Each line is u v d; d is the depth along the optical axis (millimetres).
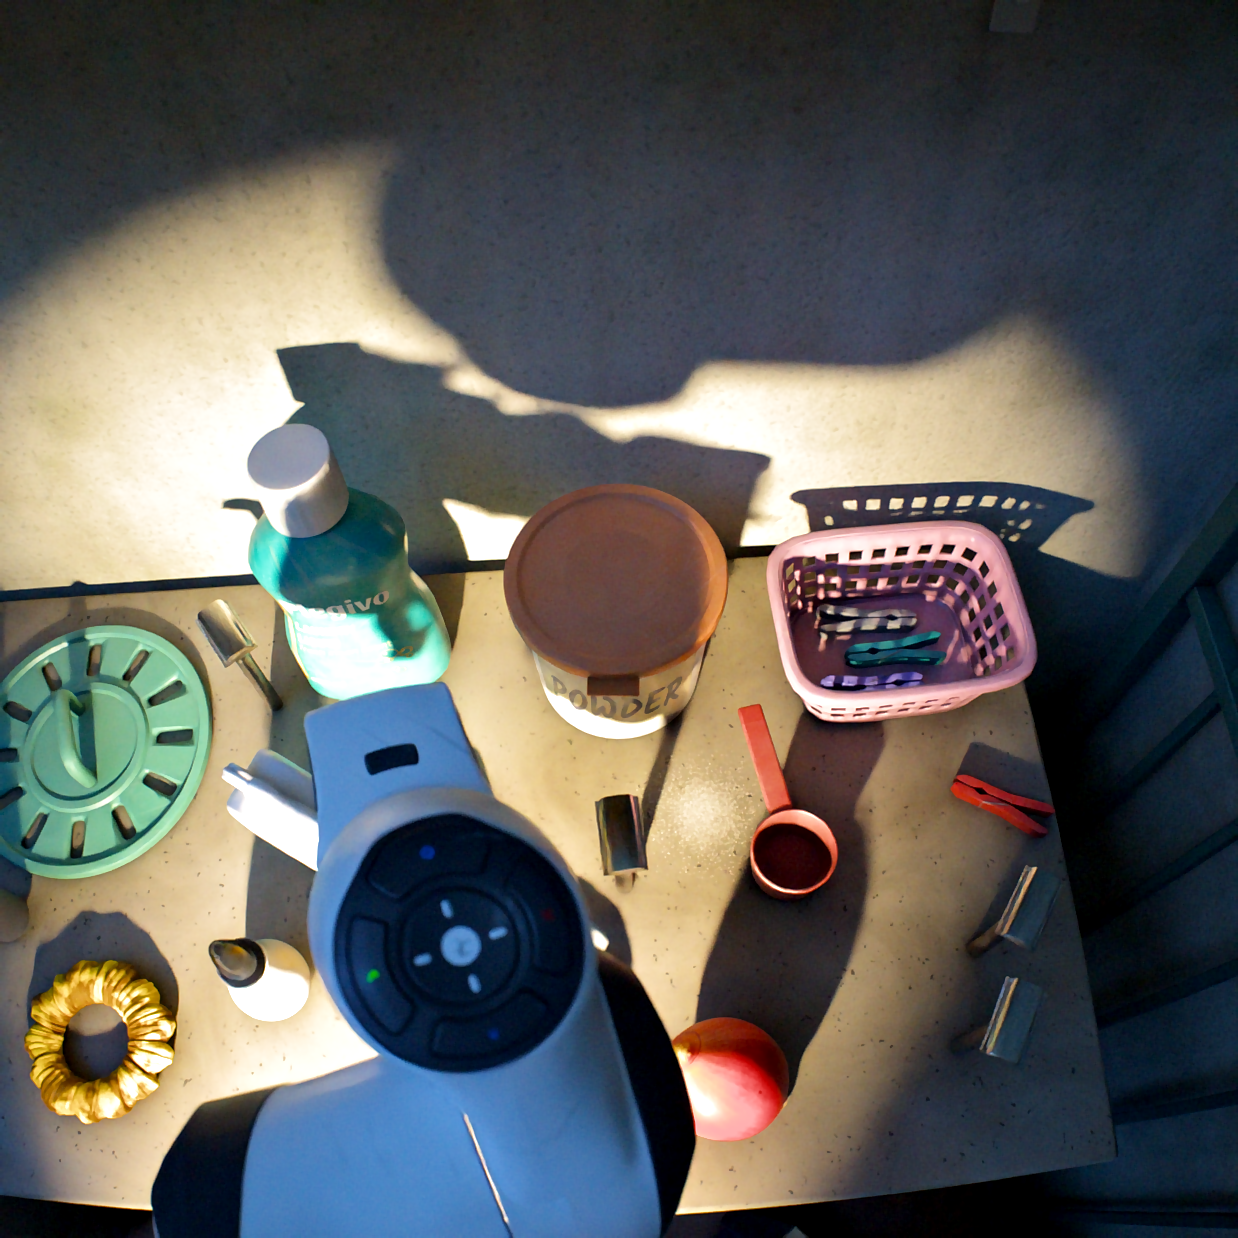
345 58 425
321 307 557
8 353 562
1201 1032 768
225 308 551
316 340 579
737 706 718
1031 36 424
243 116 446
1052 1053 593
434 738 426
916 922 639
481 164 483
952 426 673
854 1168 565
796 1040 605
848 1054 599
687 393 637
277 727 717
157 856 670
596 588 621
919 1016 609
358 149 469
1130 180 495
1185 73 435
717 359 612
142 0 387
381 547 592
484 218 512
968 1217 1181
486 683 731
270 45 415
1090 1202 960
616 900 652
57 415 614
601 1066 297
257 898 655
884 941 634
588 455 686
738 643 742
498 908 277
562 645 603
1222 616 700
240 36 409
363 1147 294
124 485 681
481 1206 288
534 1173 286
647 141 476
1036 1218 1011
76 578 778
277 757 466
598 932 484
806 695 639
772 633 745
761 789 653
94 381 591
